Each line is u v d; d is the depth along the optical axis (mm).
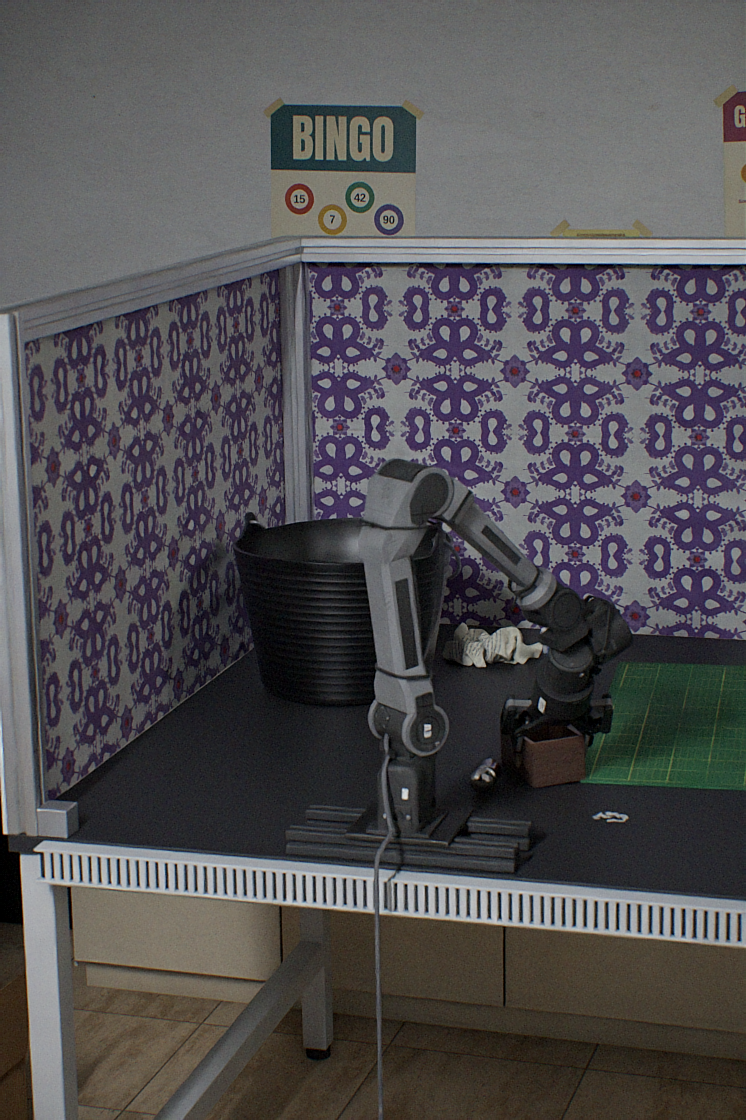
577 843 2724
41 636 2866
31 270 4624
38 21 4503
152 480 3206
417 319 3690
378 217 4377
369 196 4373
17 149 4576
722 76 4124
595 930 2567
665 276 3559
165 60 4440
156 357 3200
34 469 2824
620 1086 3856
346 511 3798
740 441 3581
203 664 3439
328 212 4405
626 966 3921
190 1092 3370
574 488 3676
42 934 2825
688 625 3671
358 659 3283
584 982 3951
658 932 2546
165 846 2742
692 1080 3873
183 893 2708
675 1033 3974
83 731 3009
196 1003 4227
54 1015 2845
